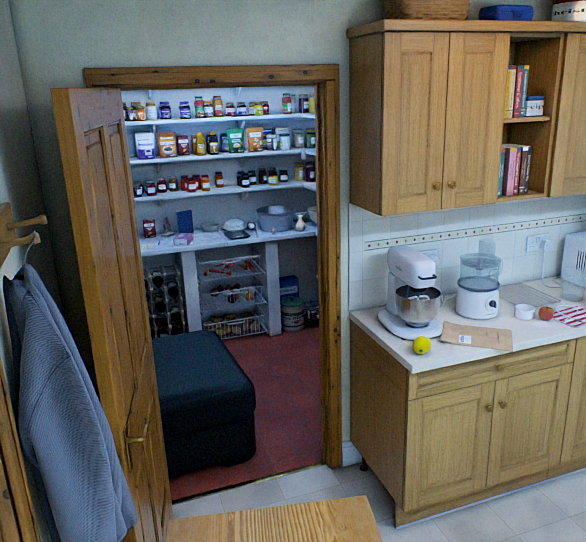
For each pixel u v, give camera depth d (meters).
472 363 2.360
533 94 2.569
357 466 3.010
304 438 3.263
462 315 2.640
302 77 2.336
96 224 1.467
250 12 2.207
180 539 1.292
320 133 2.488
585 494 2.759
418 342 2.267
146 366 2.201
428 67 2.195
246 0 2.190
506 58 2.295
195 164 4.471
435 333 2.425
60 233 2.198
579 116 2.509
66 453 1.149
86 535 1.191
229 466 3.033
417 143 2.267
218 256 4.757
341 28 2.350
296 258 5.015
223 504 2.764
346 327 2.785
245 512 1.368
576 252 2.957
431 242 2.806
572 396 2.638
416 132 2.251
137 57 2.114
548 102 2.490
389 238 2.715
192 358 3.236
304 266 5.065
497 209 2.889
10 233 1.247
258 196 4.728
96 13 2.027
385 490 2.826
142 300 2.266
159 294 4.674
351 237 2.642
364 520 1.332
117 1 2.039
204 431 2.914
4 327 1.142
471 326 2.534
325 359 2.822
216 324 4.434
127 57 2.103
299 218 4.456
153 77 2.138
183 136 4.279
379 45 2.134
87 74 2.056
